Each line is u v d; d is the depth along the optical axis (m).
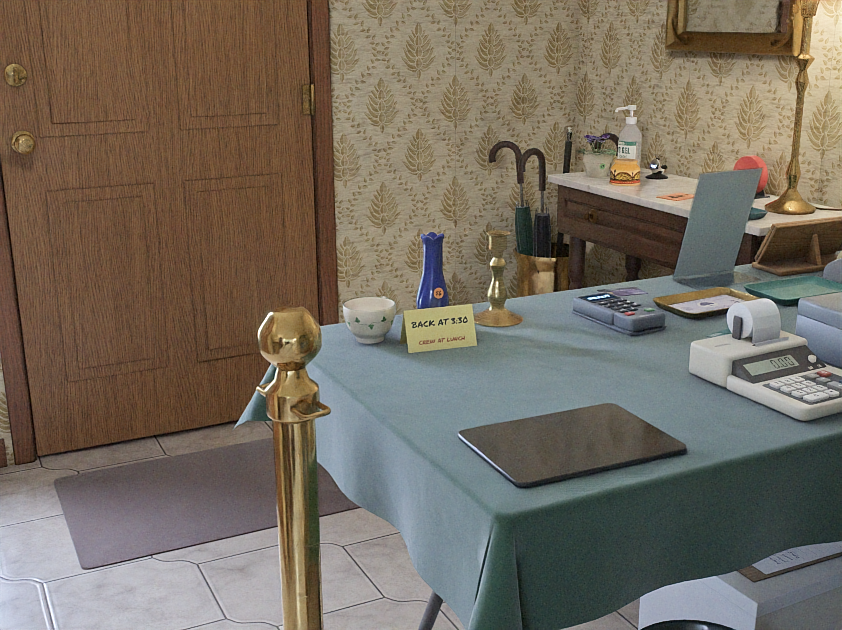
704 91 2.981
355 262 3.344
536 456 1.262
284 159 3.149
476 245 3.531
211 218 3.087
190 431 3.247
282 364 1.132
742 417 1.398
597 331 1.777
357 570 2.432
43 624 2.226
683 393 1.487
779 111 2.732
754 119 2.818
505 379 1.549
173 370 3.163
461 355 1.659
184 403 3.206
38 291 2.925
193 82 2.962
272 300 3.241
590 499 1.177
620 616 2.239
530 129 3.509
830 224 2.184
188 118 2.984
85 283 2.971
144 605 2.295
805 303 1.633
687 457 1.275
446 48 3.294
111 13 2.817
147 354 3.106
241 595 2.331
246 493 2.812
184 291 3.115
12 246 2.863
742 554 1.318
